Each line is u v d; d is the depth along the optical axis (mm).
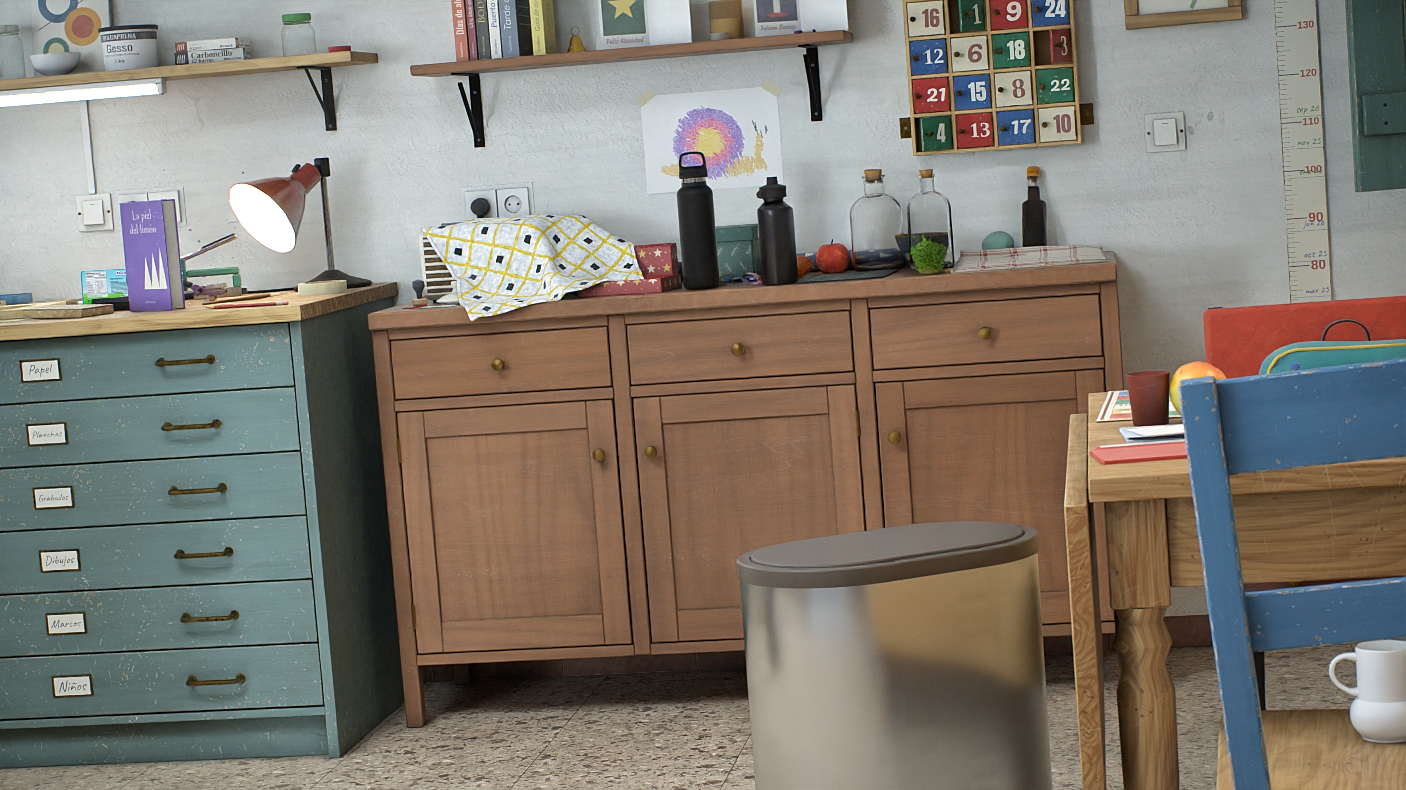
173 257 5237
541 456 5318
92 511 5208
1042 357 5144
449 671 5863
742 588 3464
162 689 5226
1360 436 2536
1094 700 2945
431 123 5740
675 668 5788
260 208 5622
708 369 5242
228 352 5132
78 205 5867
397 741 5298
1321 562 2947
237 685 5203
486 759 5080
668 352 5250
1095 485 2920
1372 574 2940
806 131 5624
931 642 3399
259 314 5084
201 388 5148
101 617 5229
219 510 5169
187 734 5261
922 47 5500
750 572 3423
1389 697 2840
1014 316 5144
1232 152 5500
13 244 5907
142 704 5236
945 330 5166
